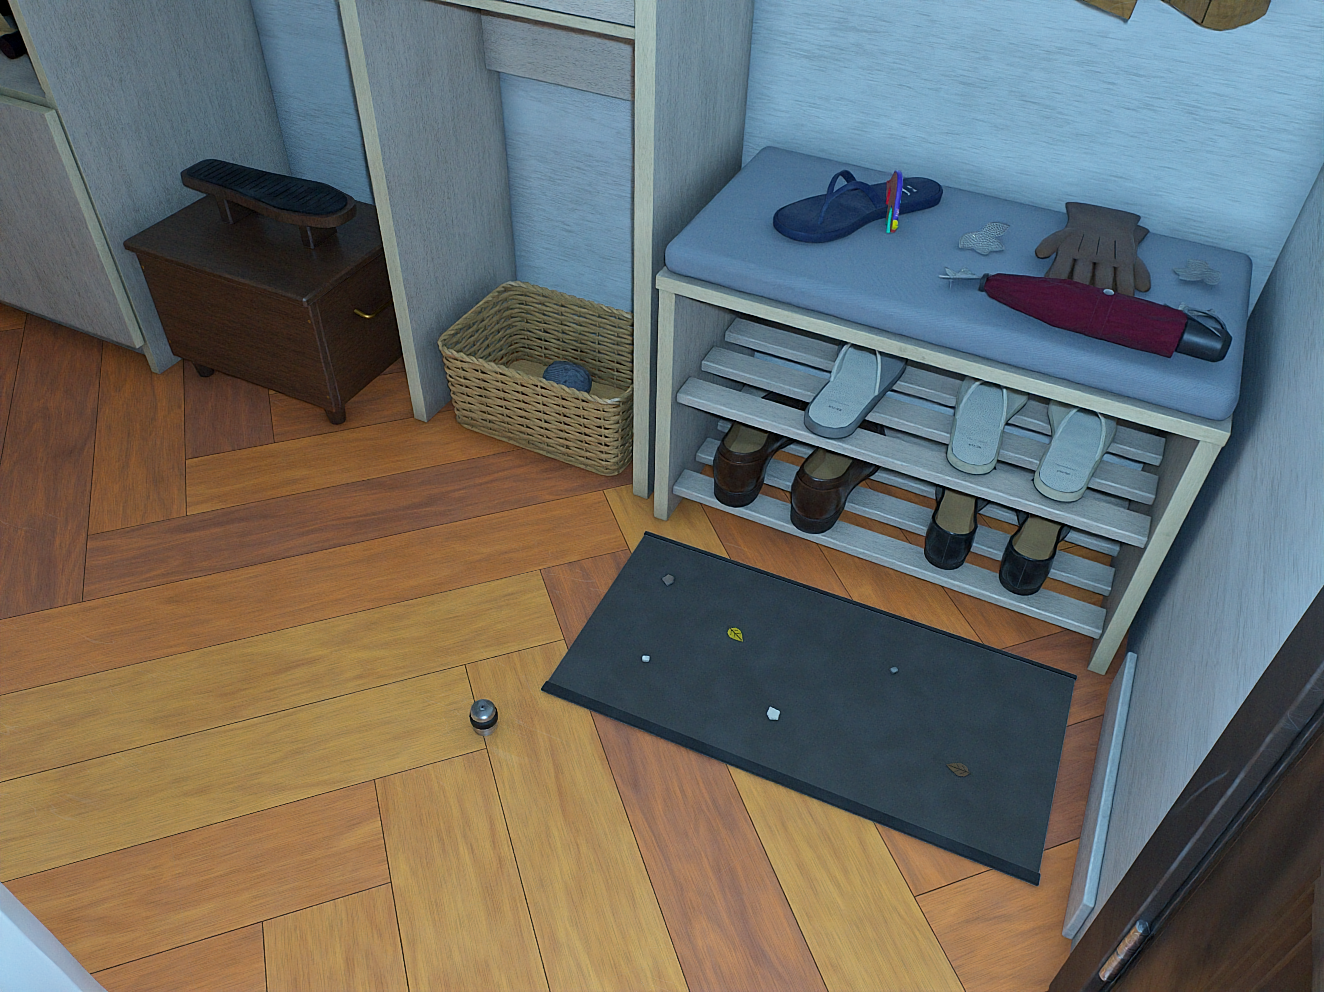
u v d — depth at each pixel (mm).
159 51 1562
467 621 1378
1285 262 1192
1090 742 1269
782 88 1390
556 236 1714
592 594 1421
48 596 1387
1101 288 1079
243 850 1129
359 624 1368
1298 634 650
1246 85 1155
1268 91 1150
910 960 1065
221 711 1261
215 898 1089
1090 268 1165
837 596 1426
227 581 1417
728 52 1302
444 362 1590
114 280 1620
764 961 1059
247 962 1041
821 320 1186
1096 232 1224
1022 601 1357
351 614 1381
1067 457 1290
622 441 1555
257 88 1756
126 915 1072
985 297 1155
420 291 1552
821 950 1069
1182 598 1122
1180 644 1053
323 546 1471
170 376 1753
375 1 1272
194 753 1217
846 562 1482
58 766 1198
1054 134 1275
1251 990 542
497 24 1472
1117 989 848
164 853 1124
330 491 1556
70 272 1647
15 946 644
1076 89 1233
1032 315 1105
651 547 1484
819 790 1201
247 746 1226
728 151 1414
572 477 1597
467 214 1602
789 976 1049
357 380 1648
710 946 1069
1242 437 1097
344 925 1072
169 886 1097
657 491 1500
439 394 1692
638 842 1152
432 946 1059
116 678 1292
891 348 1167
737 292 1225
